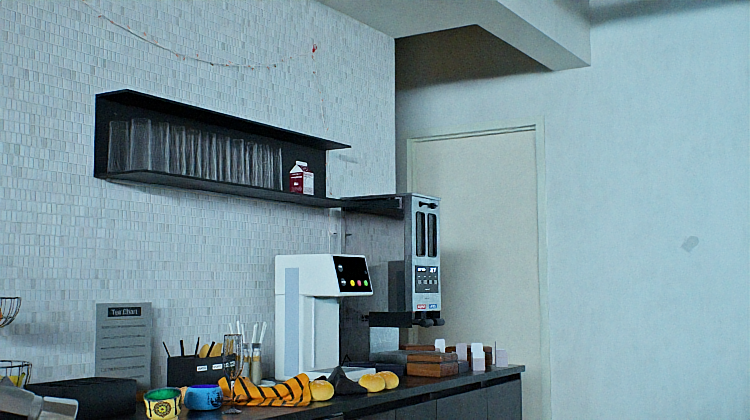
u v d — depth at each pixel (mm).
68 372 2586
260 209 3401
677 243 4634
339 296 3271
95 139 2713
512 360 5169
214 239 3165
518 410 3846
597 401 4792
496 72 5266
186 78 3084
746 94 4511
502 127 5204
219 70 3237
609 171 4856
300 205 3575
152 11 2959
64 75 2631
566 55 4728
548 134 5061
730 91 4553
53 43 2603
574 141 4976
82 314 2641
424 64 5534
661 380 4622
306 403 2560
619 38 4885
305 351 3218
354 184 3996
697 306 4556
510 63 5222
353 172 3994
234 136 3282
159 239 2931
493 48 5289
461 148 5455
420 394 3049
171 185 2927
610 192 4844
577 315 4888
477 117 5309
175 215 3002
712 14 4631
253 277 3342
